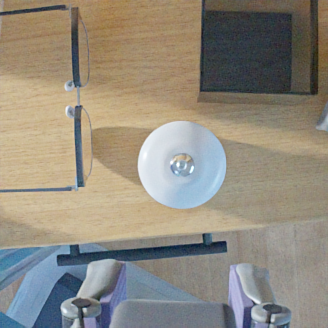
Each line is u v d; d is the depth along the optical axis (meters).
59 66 0.481
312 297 1.328
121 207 0.479
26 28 0.482
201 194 0.381
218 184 0.384
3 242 0.482
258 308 0.177
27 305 1.195
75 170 0.481
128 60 0.480
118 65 0.480
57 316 1.091
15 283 1.347
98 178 0.480
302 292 1.328
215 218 0.477
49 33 0.482
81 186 0.441
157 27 0.479
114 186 0.480
